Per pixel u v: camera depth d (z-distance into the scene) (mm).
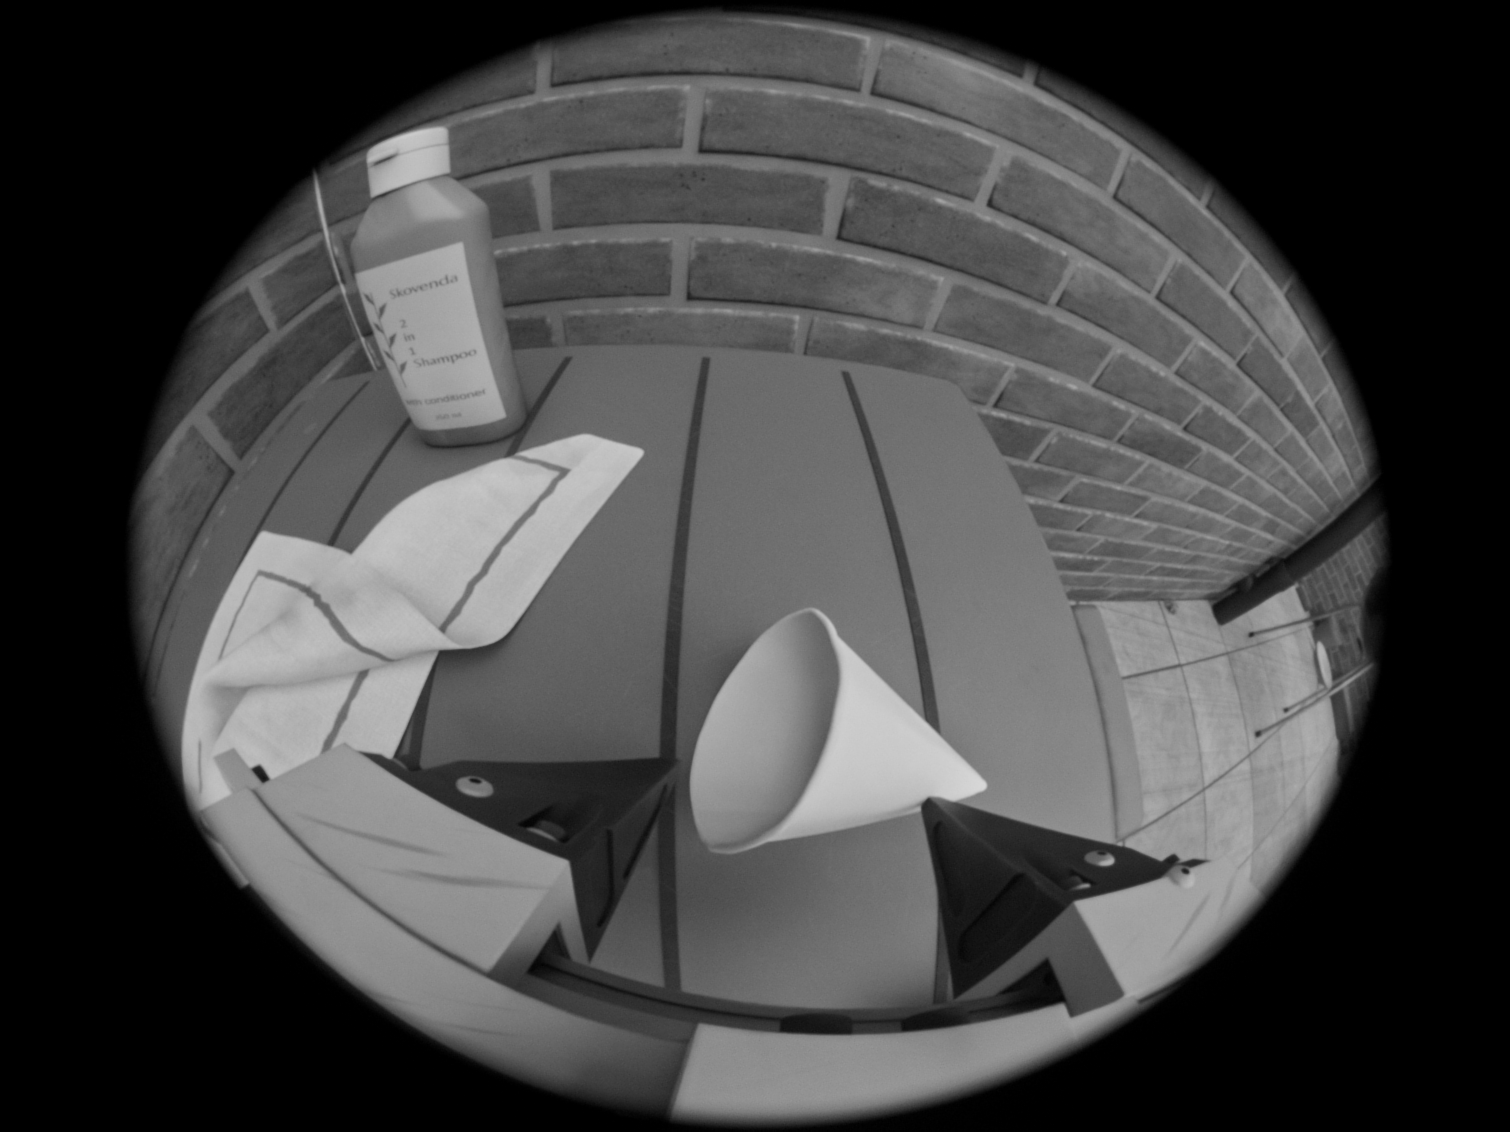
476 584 141
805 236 253
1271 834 479
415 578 135
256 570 121
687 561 162
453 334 125
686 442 198
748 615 152
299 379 201
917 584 169
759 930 91
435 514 148
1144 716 765
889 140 163
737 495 183
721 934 89
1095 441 441
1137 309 253
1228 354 253
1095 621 177
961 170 177
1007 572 180
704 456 194
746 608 154
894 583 168
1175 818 595
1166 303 231
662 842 105
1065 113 92
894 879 104
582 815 56
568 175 182
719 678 138
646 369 232
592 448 187
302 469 162
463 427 170
